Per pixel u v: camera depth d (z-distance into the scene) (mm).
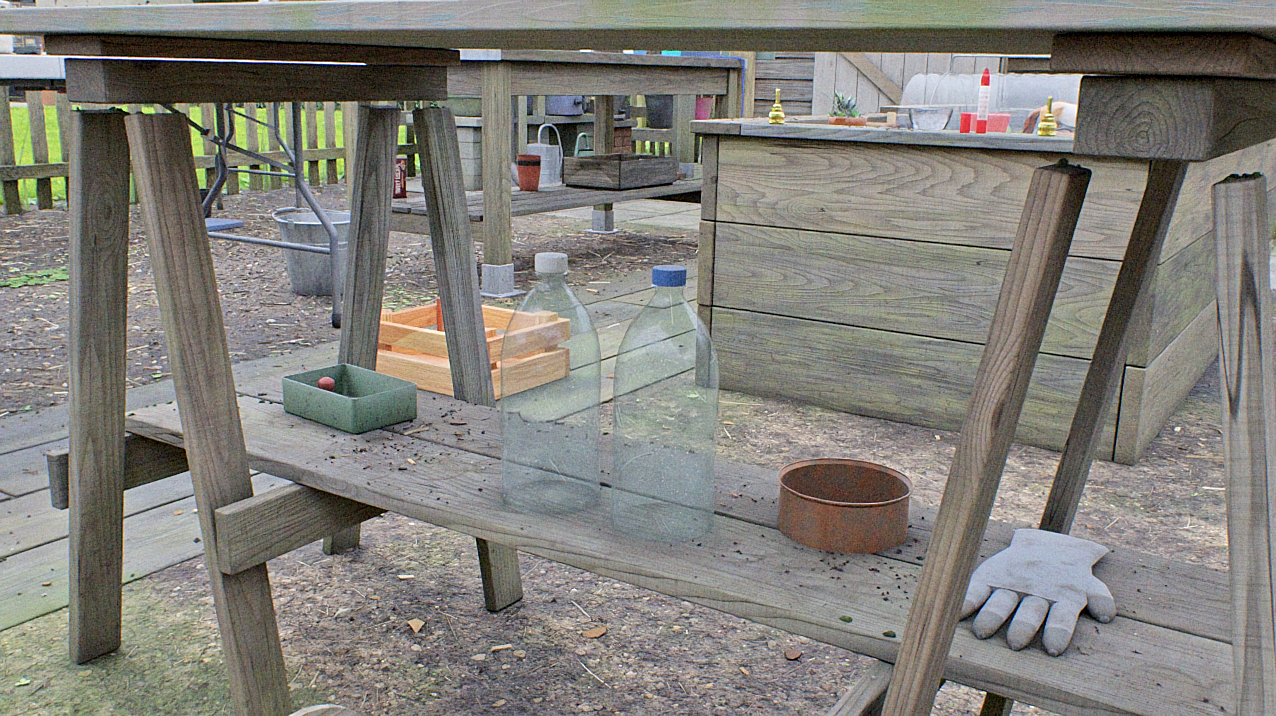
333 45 1360
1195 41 603
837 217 2507
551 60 3859
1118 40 623
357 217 1589
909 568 1035
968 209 2346
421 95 1512
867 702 855
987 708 1212
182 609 1592
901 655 795
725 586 990
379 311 1677
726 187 2643
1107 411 1133
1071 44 636
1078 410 1101
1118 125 640
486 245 3844
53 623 1547
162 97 1200
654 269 1063
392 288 3950
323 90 1376
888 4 669
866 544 1064
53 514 1910
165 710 1336
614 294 3917
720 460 1314
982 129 2308
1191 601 980
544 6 802
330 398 1393
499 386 2629
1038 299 708
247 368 2858
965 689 1427
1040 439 2353
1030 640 892
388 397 1404
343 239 3757
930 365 2453
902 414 2509
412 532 1864
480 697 1378
